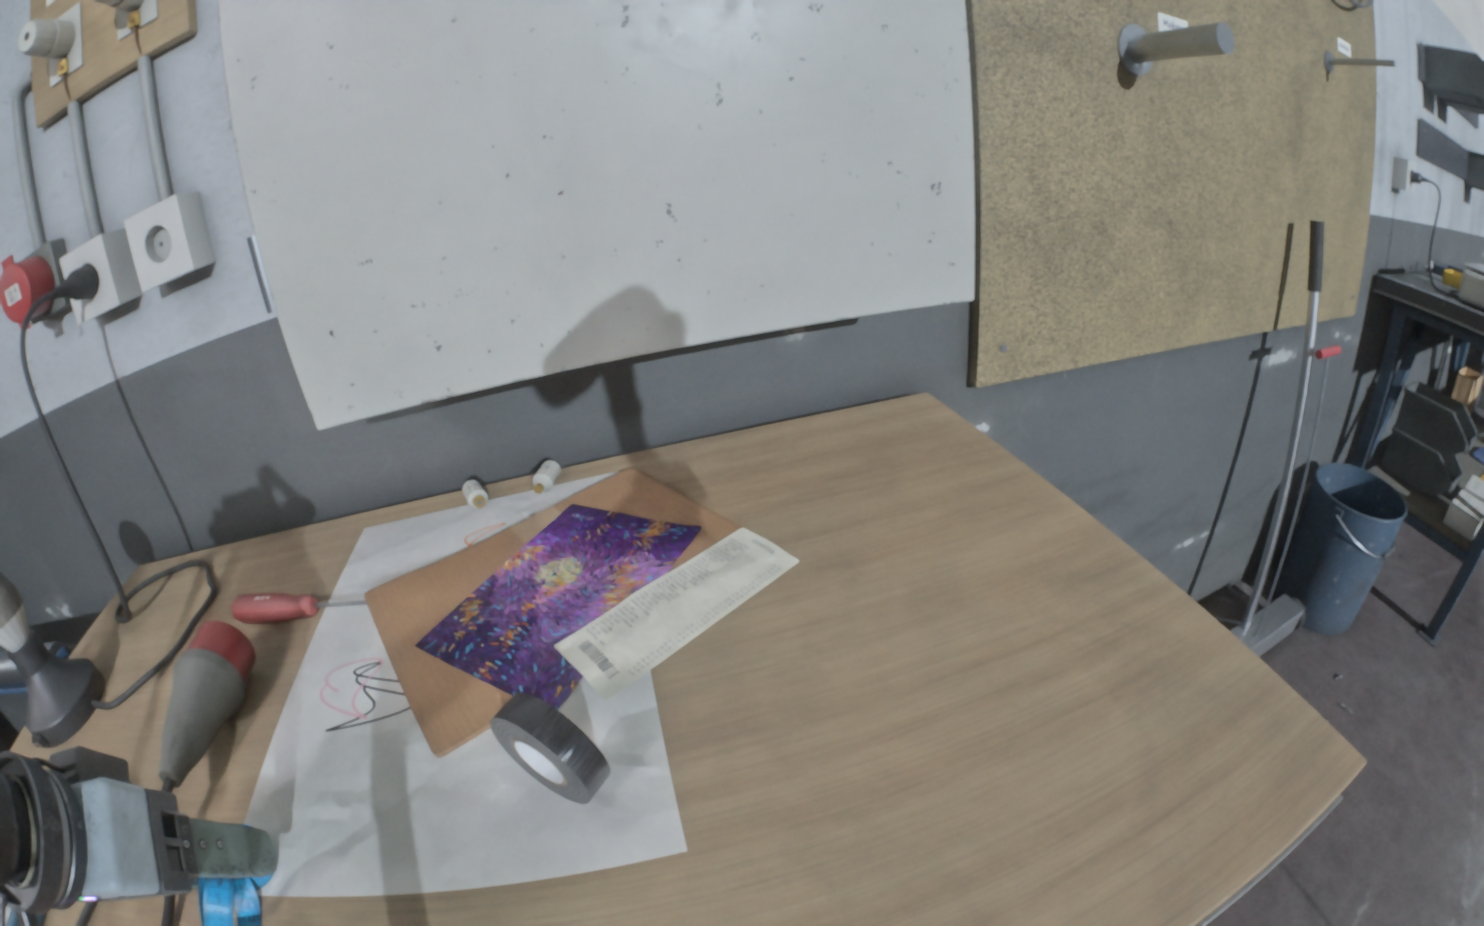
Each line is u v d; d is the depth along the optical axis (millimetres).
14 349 364
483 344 402
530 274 390
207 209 420
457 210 356
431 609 432
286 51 266
